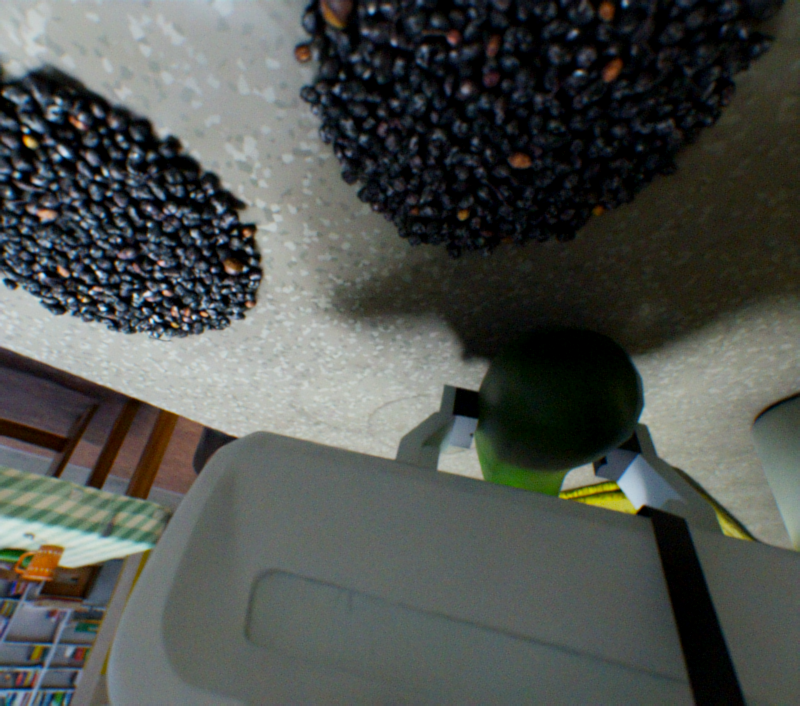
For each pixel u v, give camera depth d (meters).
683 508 0.125
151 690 0.074
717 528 0.121
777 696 0.085
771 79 0.090
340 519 0.109
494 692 0.085
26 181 0.109
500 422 0.127
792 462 0.179
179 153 0.109
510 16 0.079
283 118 0.100
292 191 0.116
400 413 0.219
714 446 0.236
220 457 0.120
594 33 0.080
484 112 0.092
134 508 1.368
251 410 0.223
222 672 0.080
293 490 0.115
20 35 0.089
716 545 0.109
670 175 0.108
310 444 0.127
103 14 0.085
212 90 0.096
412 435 0.141
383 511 0.111
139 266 0.132
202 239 0.122
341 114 0.093
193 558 0.096
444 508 0.113
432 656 0.089
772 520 0.342
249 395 0.210
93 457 2.809
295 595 0.097
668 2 0.077
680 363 0.174
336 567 0.100
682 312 0.149
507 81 0.086
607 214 0.118
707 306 0.146
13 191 0.111
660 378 0.183
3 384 2.054
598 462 0.154
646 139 0.094
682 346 0.165
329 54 0.087
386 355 0.177
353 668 0.087
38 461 2.917
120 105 0.099
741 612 0.097
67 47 0.090
